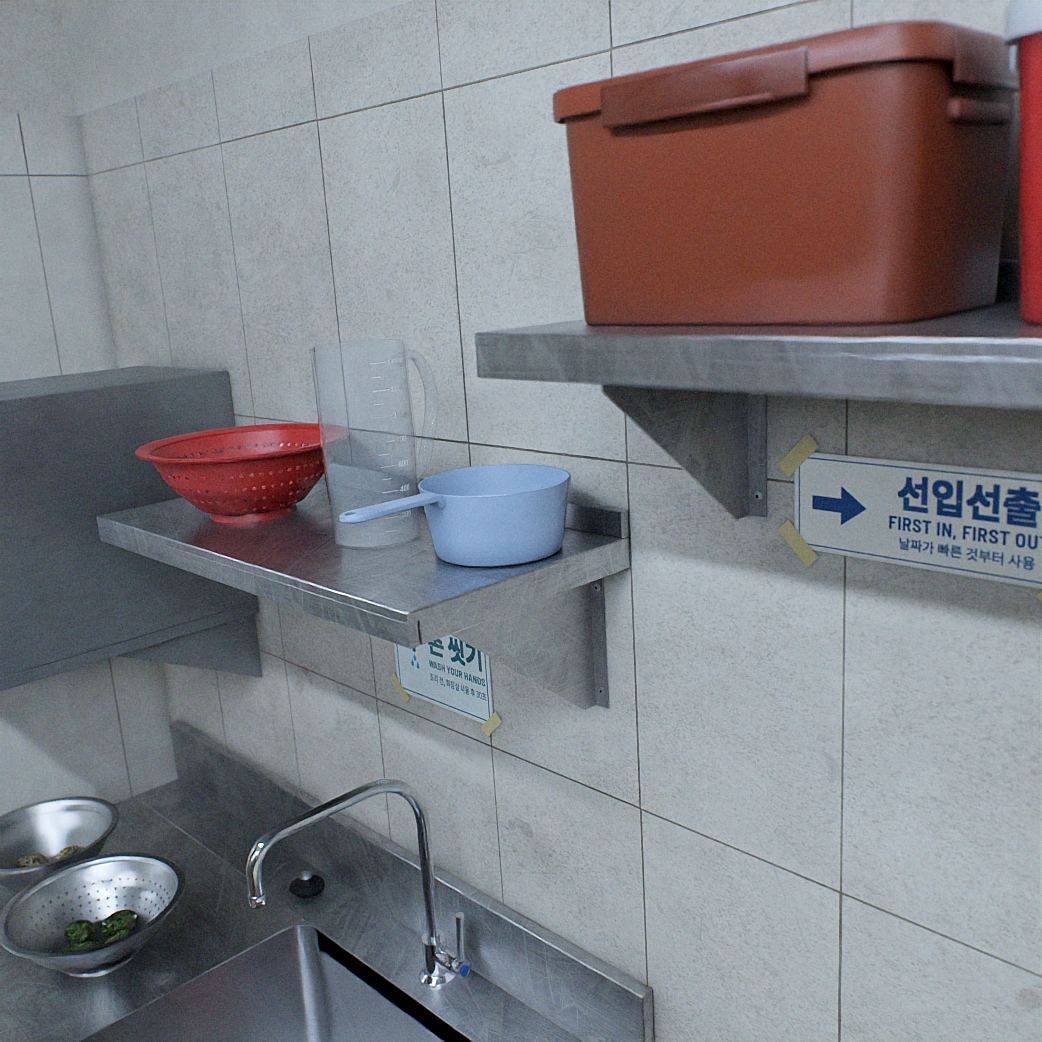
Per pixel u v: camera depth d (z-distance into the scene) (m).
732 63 0.654
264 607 1.740
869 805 0.979
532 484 1.147
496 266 1.180
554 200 1.098
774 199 0.669
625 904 1.253
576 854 1.299
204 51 1.514
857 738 0.973
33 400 1.458
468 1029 1.370
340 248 1.381
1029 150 0.562
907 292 0.642
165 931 1.616
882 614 0.927
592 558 1.085
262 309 1.549
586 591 1.174
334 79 1.316
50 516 1.495
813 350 0.608
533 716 1.302
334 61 1.308
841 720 0.981
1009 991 0.917
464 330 1.241
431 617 0.943
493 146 1.144
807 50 0.622
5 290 1.806
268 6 1.382
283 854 1.809
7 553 1.461
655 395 0.882
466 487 1.151
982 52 0.632
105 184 1.827
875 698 0.950
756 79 0.645
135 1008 1.450
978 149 0.675
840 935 1.035
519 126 1.111
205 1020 1.526
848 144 0.627
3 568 1.460
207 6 1.484
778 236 0.673
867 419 0.898
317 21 1.315
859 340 0.587
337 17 1.286
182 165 1.626
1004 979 0.918
